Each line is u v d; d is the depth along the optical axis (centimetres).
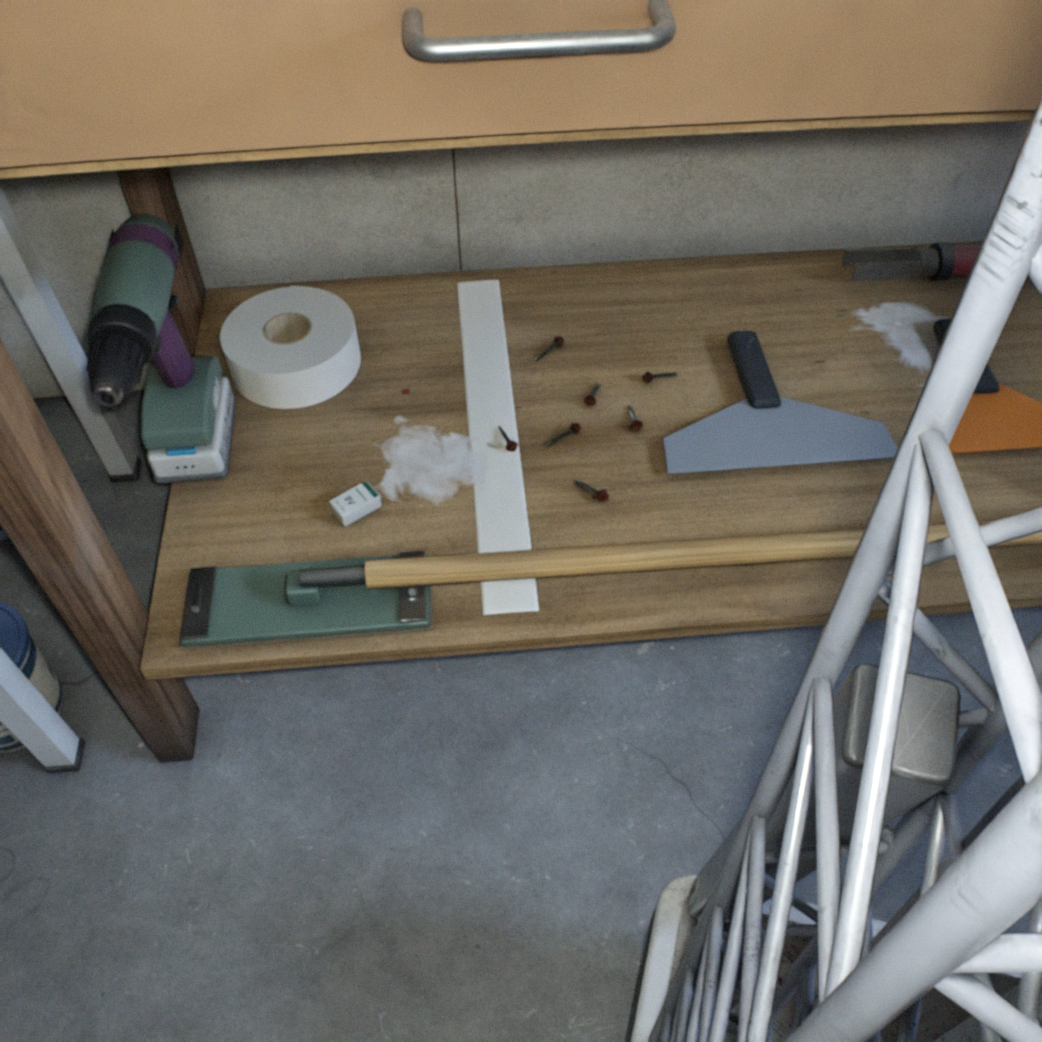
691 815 100.1
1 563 121.0
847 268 125.2
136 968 91.2
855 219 126.5
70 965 91.3
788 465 104.2
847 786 31.0
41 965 91.3
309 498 102.1
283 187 116.0
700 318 119.3
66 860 97.6
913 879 95.6
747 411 107.8
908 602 20.3
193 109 50.0
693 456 103.7
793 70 51.2
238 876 96.6
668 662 111.3
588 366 114.1
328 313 112.5
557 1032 87.5
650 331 117.9
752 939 31.7
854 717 29.2
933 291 122.2
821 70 51.3
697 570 95.8
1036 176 16.2
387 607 92.0
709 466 102.8
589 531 99.0
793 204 124.0
